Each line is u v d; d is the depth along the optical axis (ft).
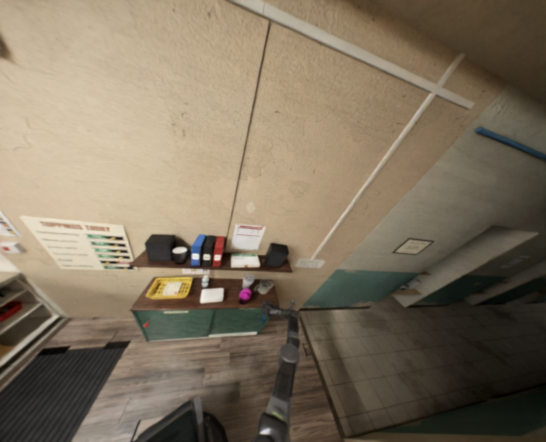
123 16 1.508
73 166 2.253
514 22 1.552
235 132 2.236
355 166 2.806
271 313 3.118
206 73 1.823
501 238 5.793
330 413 4.006
